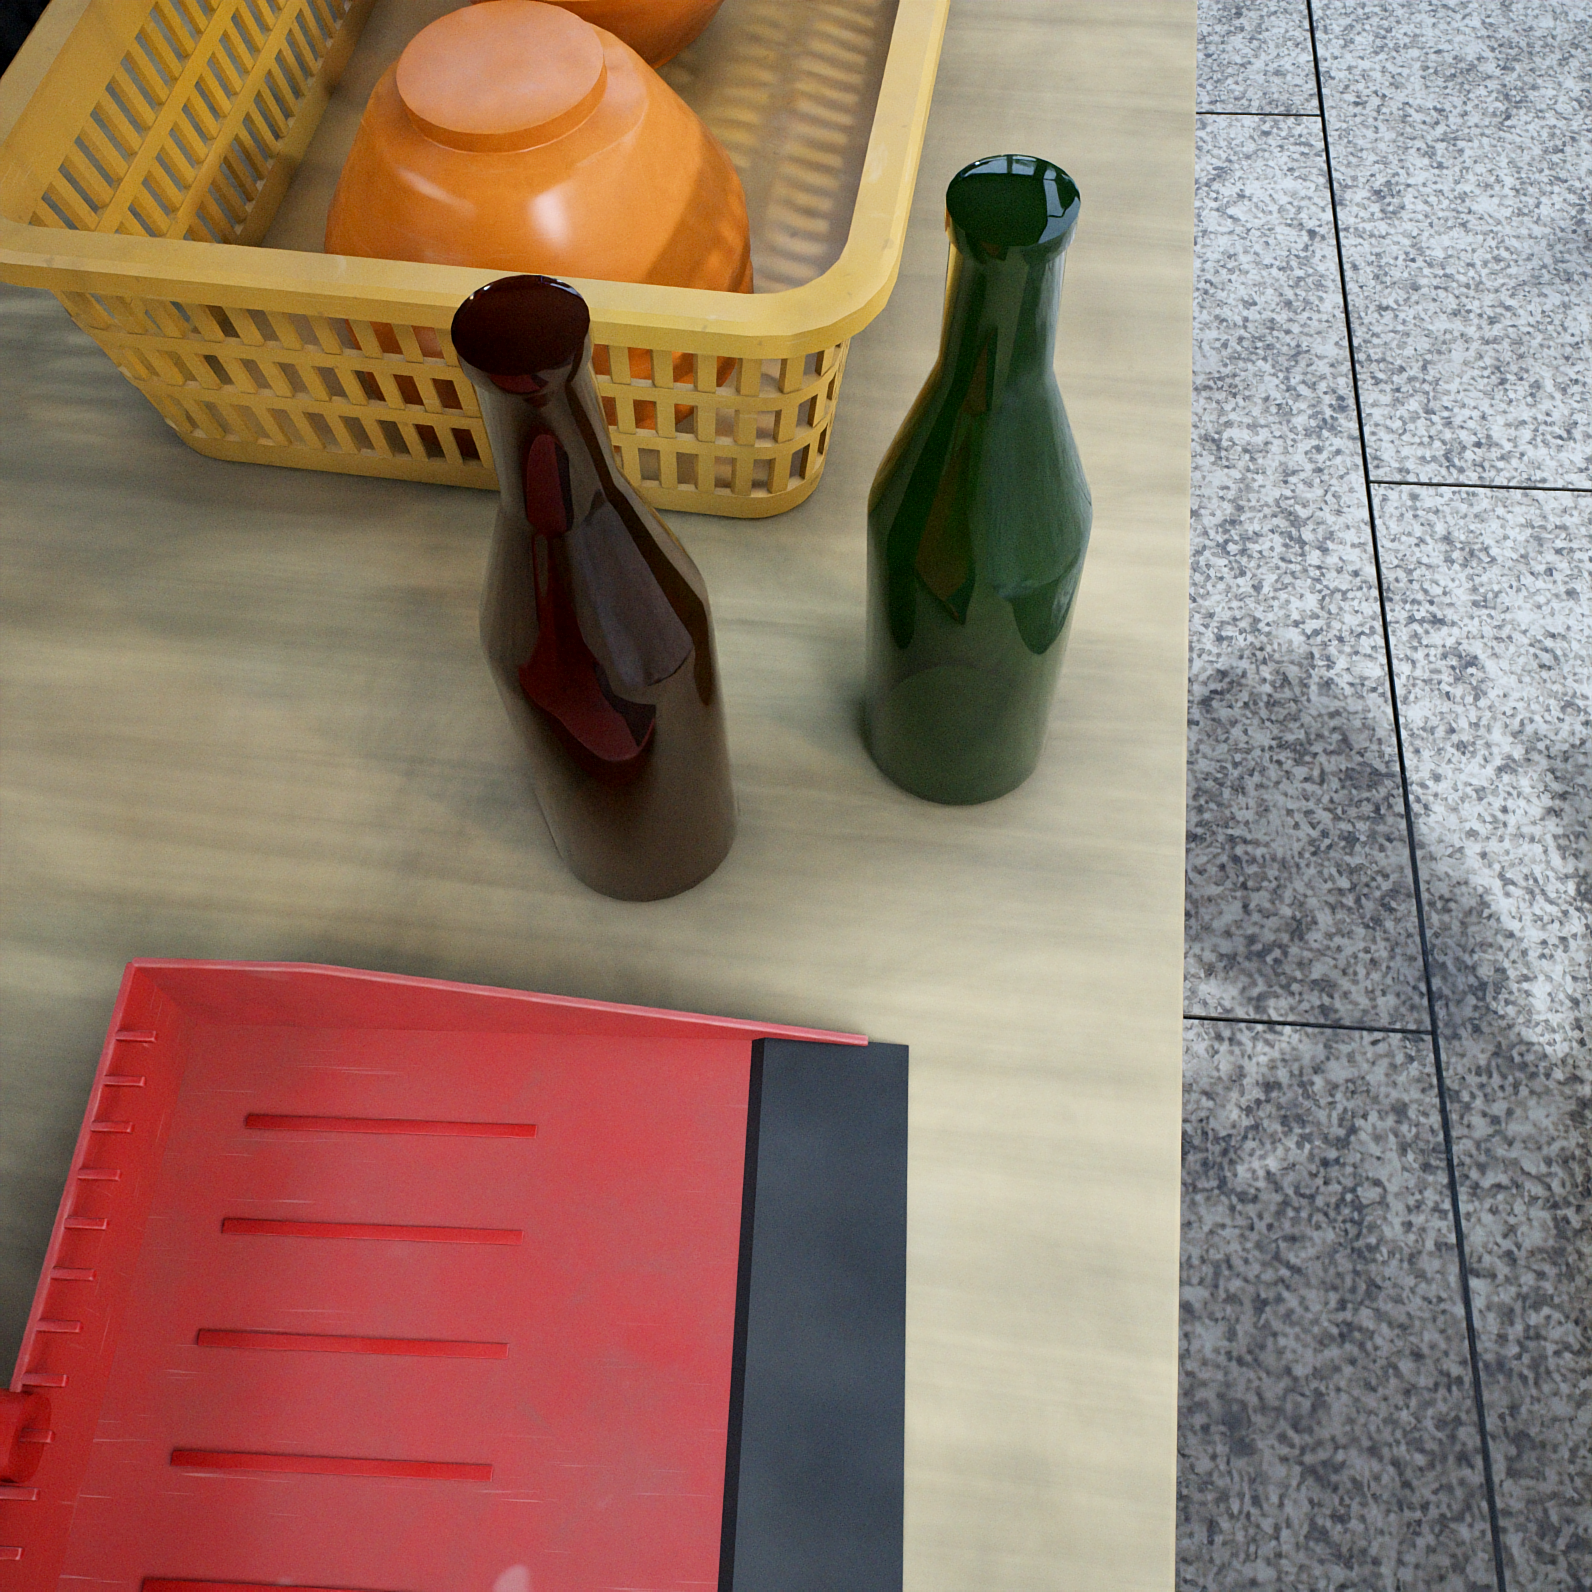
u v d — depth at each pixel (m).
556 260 0.506
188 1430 0.407
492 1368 0.411
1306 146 0.944
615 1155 0.438
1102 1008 0.458
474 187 0.495
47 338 0.609
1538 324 0.866
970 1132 0.441
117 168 0.539
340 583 0.545
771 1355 0.408
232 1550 0.393
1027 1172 0.435
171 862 0.493
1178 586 0.531
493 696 0.520
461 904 0.482
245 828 0.498
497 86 0.500
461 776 0.505
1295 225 0.911
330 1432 0.405
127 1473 0.403
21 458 0.579
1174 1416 0.403
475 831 0.495
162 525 0.561
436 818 0.498
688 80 0.665
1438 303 0.877
